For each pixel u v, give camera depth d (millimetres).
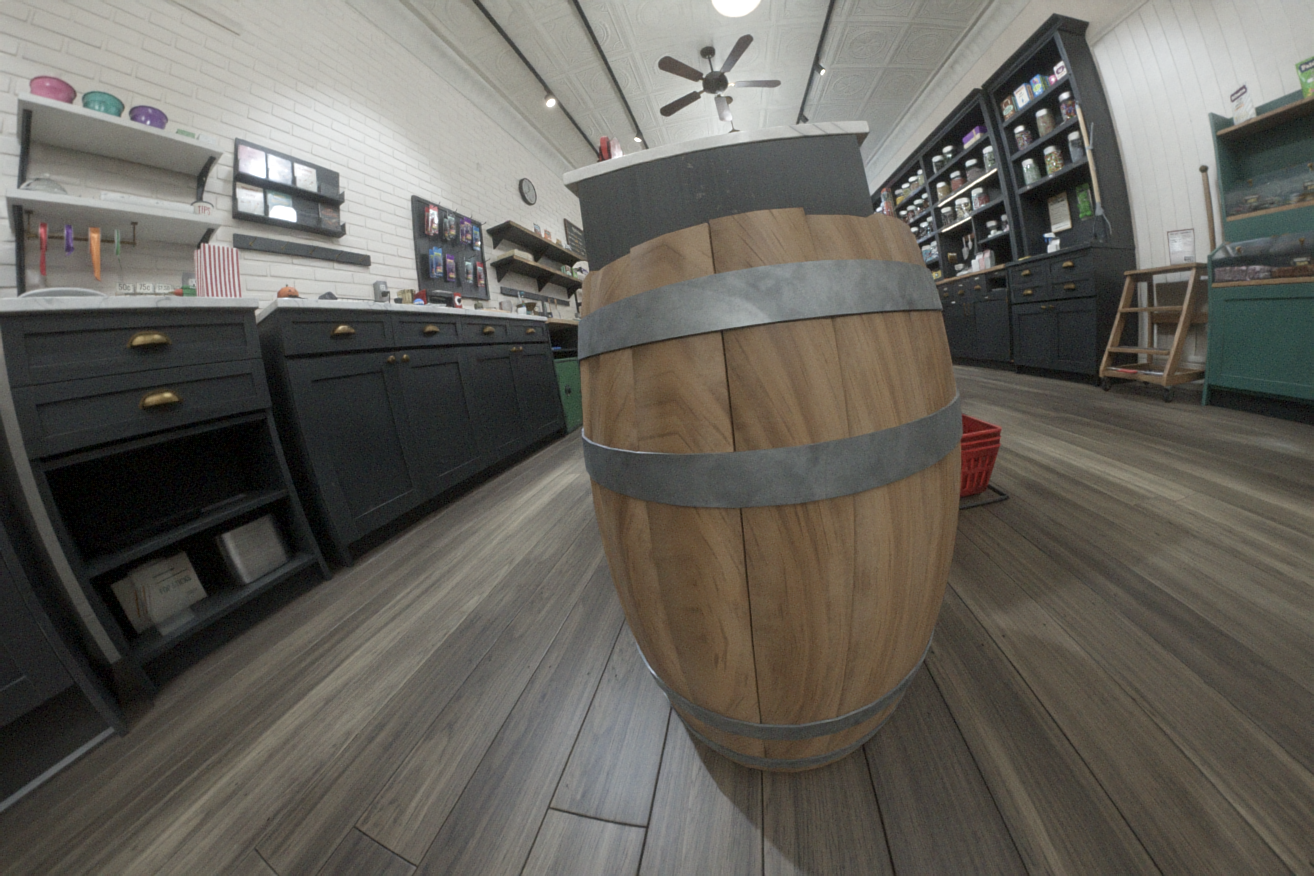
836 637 200
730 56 1876
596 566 811
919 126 3010
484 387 1699
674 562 222
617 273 225
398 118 1392
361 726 332
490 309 1837
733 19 1797
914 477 191
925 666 377
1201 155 600
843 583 192
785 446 183
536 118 2652
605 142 627
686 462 200
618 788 291
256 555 592
